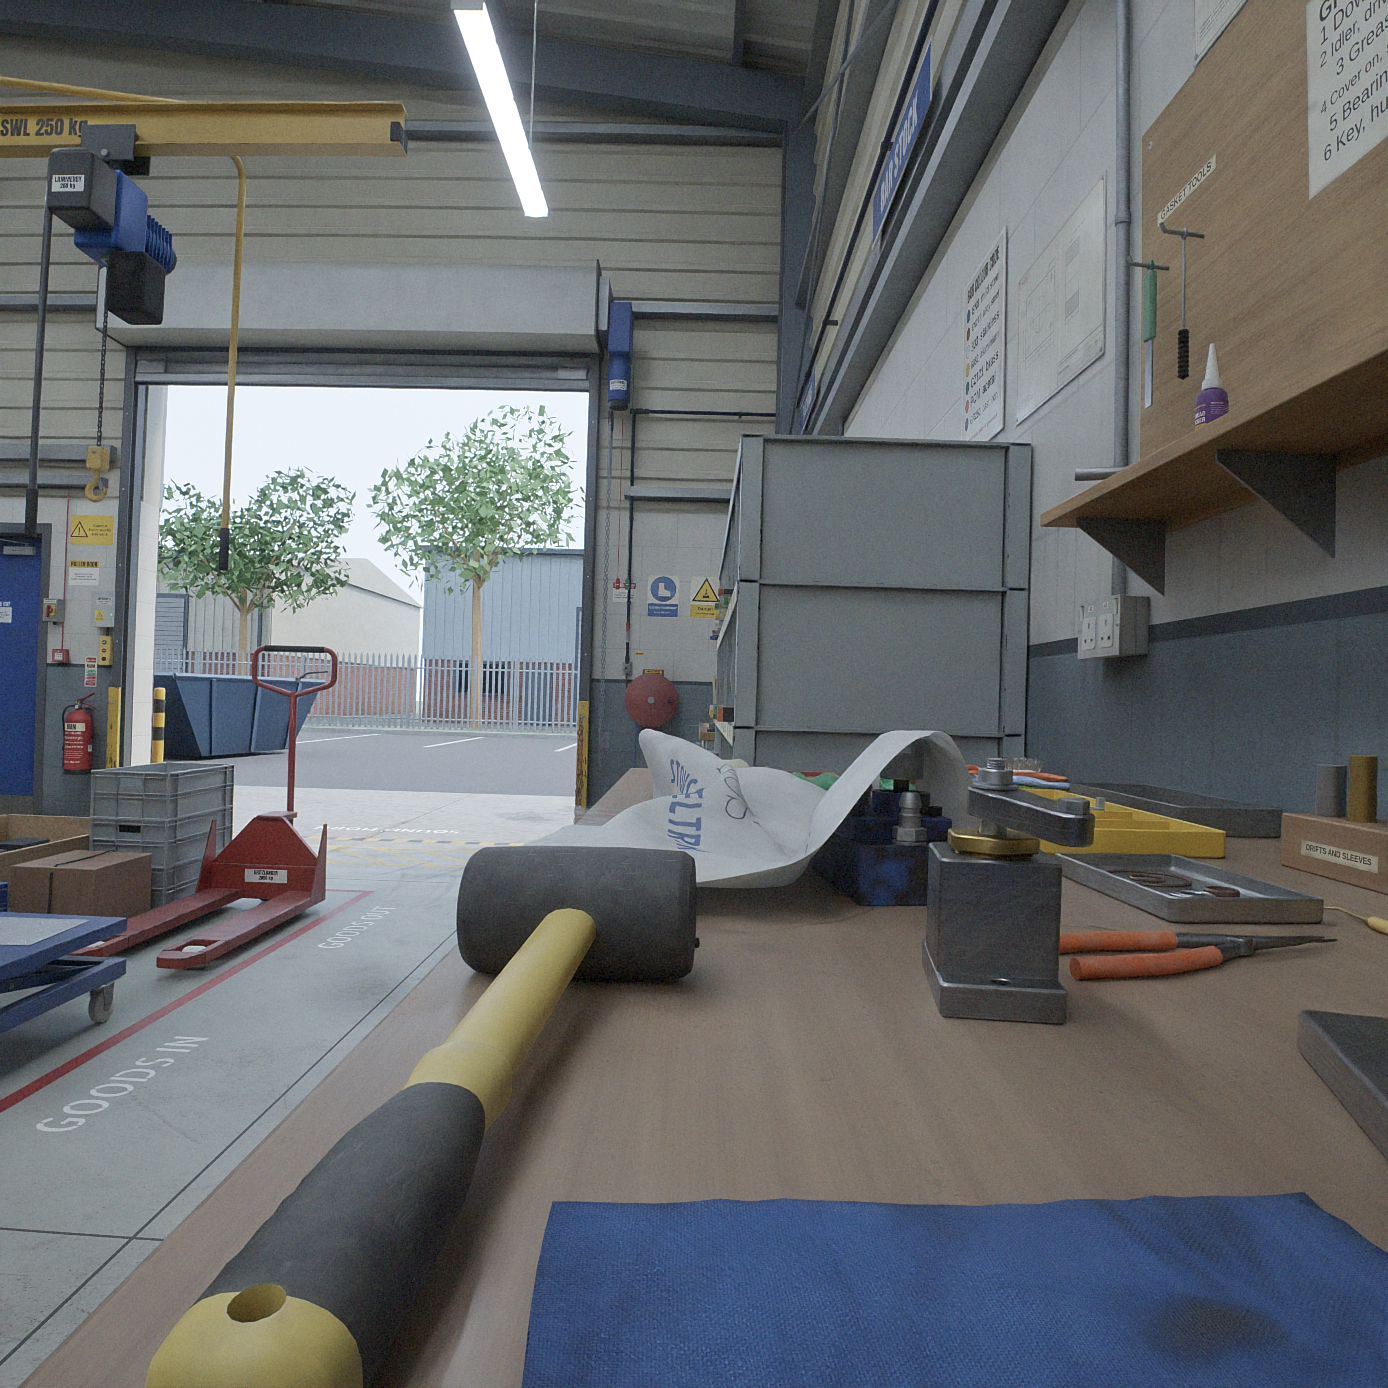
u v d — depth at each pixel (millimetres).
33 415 2764
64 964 2810
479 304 5763
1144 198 1308
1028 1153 263
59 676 6221
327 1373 143
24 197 6278
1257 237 1030
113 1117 2175
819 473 1825
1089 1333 181
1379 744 857
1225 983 434
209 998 3055
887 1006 392
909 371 2949
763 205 6248
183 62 6281
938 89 2322
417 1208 184
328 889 4814
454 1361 173
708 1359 174
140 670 6291
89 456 2951
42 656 6216
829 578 1824
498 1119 276
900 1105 294
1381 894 662
